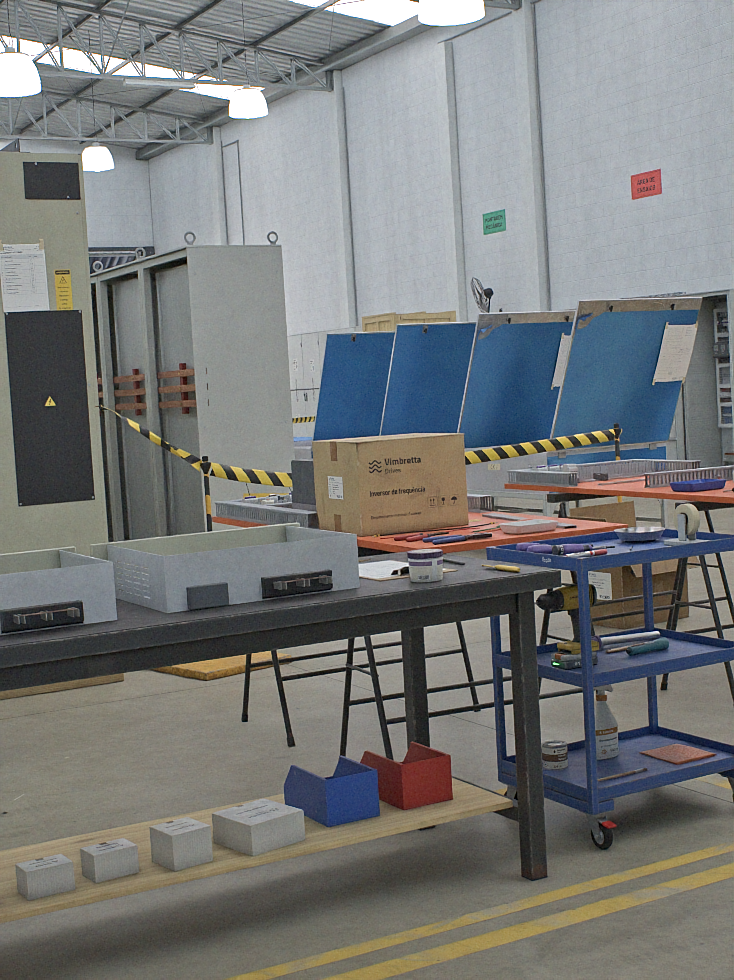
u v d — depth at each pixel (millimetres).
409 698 4161
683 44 17873
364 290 25396
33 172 6432
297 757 5094
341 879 3792
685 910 3421
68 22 23073
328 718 5673
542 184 20600
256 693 6226
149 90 28370
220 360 8259
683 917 3378
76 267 6546
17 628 3100
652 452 10485
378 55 24300
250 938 3412
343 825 3607
